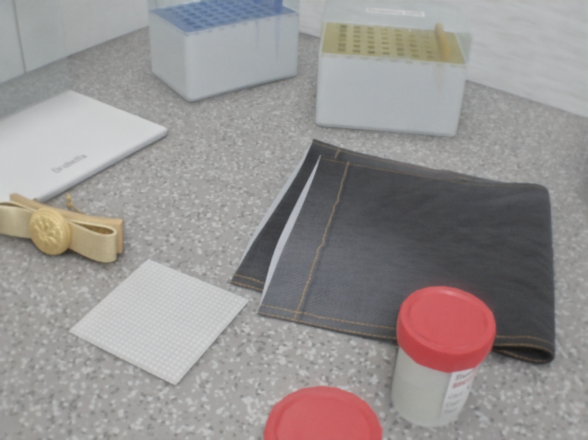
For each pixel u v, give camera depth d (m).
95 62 0.677
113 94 0.610
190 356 0.338
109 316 0.360
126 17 0.746
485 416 0.312
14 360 0.333
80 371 0.330
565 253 0.424
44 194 0.453
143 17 0.769
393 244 0.409
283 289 0.380
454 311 0.294
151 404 0.315
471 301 0.299
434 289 0.305
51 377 0.325
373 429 0.238
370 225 0.425
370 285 0.377
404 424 0.309
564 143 0.555
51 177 0.471
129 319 0.359
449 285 0.378
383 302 0.367
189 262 0.407
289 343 0.353
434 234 0.419
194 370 0.334
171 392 0.322
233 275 0.398
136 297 0.374
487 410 0.315
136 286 0.382
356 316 0.363
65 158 0.494
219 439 0.299
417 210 0.441
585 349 0.350
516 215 0.431
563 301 0.384
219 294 0.379
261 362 0.341
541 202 0.443
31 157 0.494
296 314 0.367
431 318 0.290
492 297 0.365
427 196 0.456
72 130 0.532
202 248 0.419
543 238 0.406
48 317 0.362
